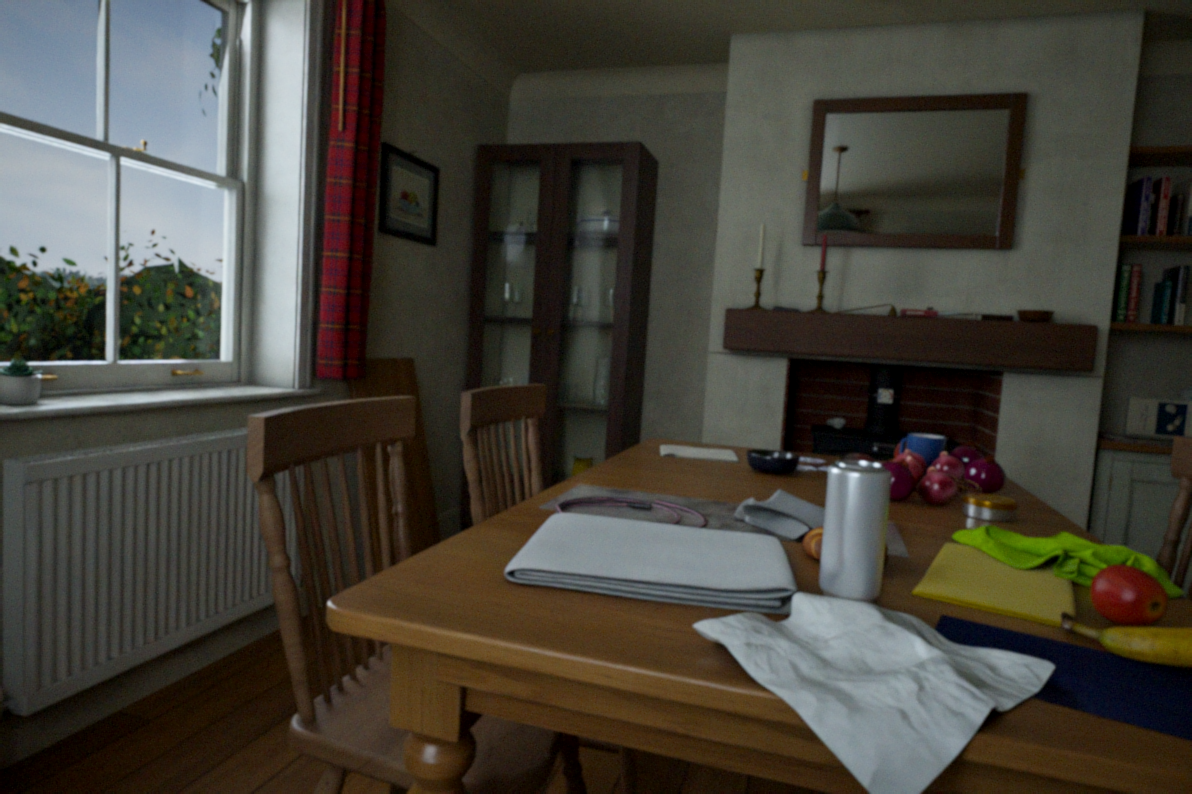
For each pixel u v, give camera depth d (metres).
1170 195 3.061
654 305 3.729
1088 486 2.840
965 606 0.845
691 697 0.621
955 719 0.566
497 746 1.050
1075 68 2.779
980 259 2.908
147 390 2.141
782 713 0.600
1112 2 2.670
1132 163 3.021
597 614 0.752
